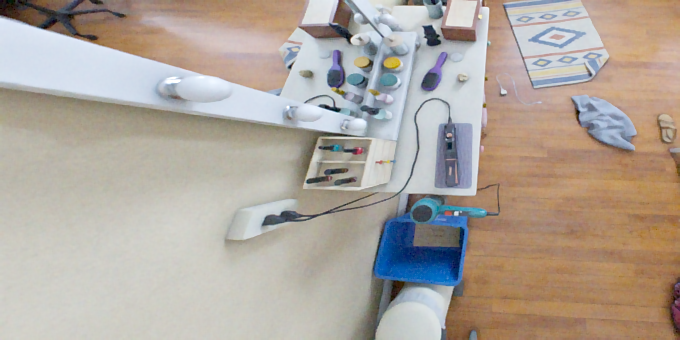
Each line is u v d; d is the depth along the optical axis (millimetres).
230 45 365
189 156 381
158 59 287
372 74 796
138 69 267
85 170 283
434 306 912
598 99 1578
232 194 448
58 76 218
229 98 360
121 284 316
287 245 579
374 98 803
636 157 1462
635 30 1843
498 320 1166
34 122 250
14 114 239
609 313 1168
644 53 1758
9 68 196
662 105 1593
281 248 562
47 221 260
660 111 1577
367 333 1013
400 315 870
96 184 292
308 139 628
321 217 693
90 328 293
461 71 891
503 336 1142
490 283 1225
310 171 578
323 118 564
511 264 1256
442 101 844
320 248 696
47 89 214
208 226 412
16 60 198
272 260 540
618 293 1198
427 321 863
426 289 996
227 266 446
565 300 1191
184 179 376
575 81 1663
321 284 708
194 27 320
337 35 610
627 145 1451
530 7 1947
